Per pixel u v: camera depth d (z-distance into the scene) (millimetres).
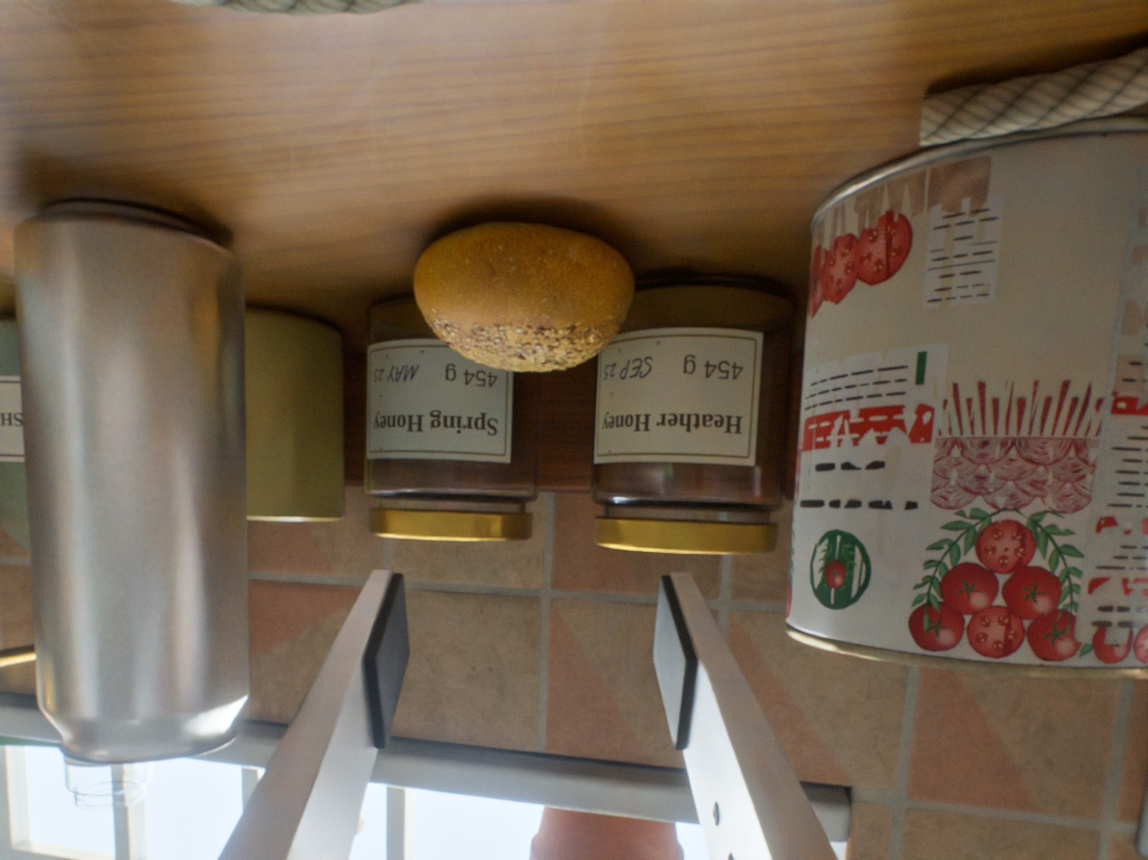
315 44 148
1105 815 403
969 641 184
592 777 449
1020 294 172
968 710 412
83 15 142
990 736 411
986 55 143
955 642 185
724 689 123
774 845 94
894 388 189
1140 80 138
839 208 203
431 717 488
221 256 247
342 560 489
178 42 149
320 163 200
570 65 151
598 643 456
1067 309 169
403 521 330
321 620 497
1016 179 170
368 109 171
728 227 234
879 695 422
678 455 284
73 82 165
